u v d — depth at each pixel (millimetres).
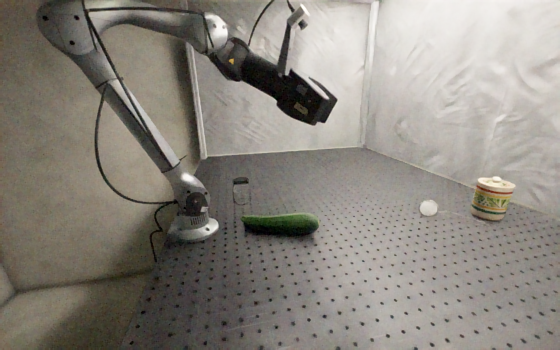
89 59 406
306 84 458
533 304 378
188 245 539
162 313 371
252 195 806
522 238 550
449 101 912
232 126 1322
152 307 382
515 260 479
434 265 467
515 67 698
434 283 423
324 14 1243
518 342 321
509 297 392
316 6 1224
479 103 801
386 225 611
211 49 472
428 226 604
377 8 1258
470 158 850
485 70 773
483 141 806
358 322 352
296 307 378
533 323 347
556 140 629
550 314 361
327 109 525
